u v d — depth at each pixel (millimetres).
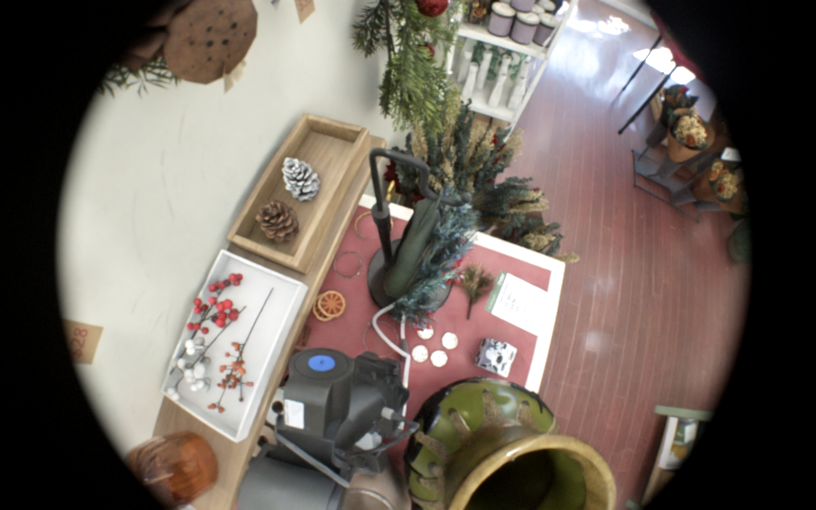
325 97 423
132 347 215
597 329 1254
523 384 507
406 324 544
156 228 218
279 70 299
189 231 260
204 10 100
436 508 271
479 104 1148
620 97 1810
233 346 287
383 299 548
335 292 549
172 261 248
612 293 1313
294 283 300
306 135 367
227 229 318
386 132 799
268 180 324
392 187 334
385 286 375
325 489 172
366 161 368
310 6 234
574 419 1119
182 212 243
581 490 207
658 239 1417
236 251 325
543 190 1499
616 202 1489
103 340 179
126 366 209
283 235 297
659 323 1257
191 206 253
